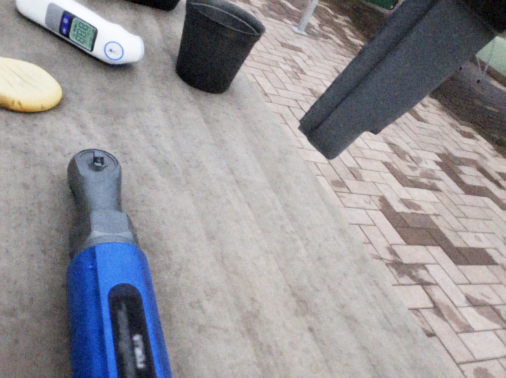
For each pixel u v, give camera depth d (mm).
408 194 2534
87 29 477
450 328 1769
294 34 4138
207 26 491
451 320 1813
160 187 373
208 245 344
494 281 2180
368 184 2429
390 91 84
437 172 2957
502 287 2166
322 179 2269
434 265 2076
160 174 387
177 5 747
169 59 573
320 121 98
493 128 4404
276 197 431
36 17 489
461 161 3306
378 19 6576
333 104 94
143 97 474
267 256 362
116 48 477
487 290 2092
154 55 564
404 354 340
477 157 3526
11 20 486
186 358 265
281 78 3132
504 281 2219
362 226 2080
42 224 297
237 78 614
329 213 447
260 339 297
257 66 3120
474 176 3174
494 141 4061
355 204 2211
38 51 460
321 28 4737
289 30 4173
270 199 425
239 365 276
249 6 4250
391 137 3111
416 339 358
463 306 1926
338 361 309
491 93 5684
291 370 288
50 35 496
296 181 469
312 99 3068
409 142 3179
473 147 3678
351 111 92
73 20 477
